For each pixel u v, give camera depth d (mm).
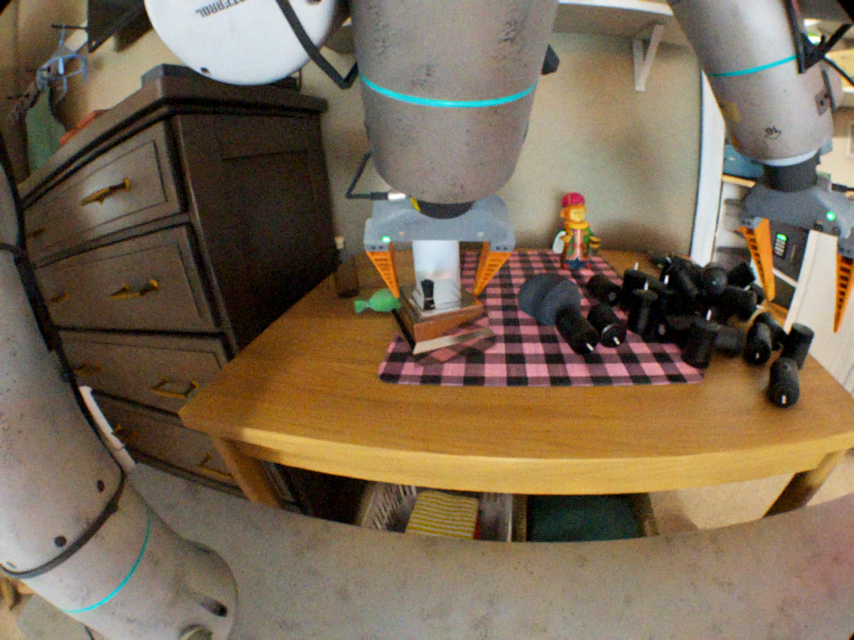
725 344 311
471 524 816
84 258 479
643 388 305
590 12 411
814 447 192
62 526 112
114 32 519
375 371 380
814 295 982
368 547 295
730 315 377
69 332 618
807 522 200
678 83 516
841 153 889
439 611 234
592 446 253
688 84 509
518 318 457
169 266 434
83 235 452
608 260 654
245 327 527
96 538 132
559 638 198
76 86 721
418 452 272
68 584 107
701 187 596
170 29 99
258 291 566
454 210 243
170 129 348
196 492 351
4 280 106
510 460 256
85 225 436
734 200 1592
